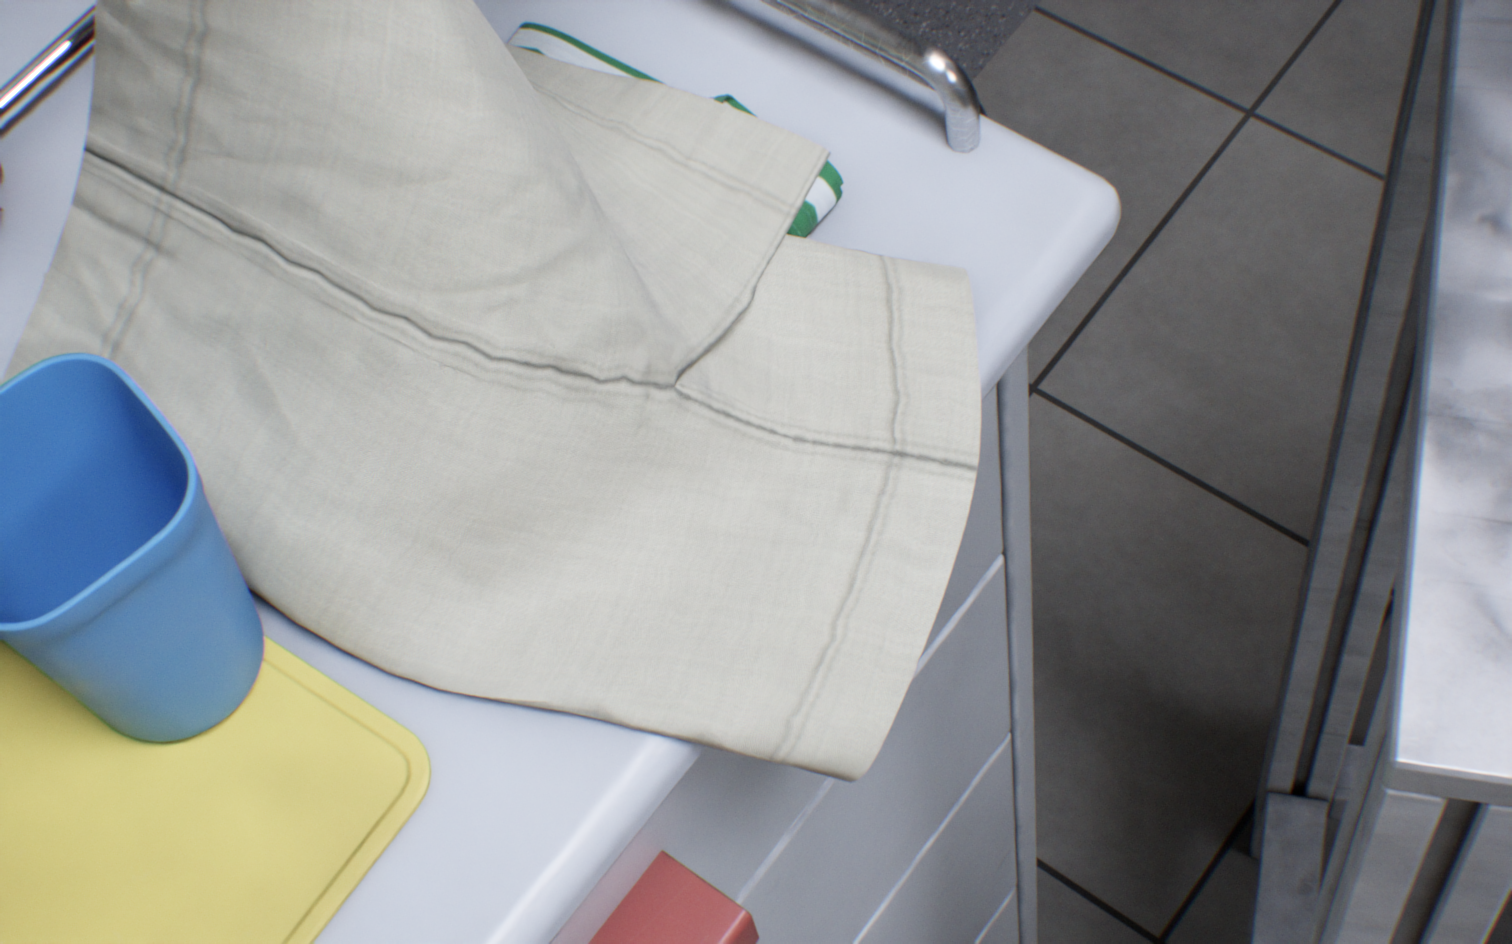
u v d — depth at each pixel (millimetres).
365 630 615
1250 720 1554
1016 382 744
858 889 898
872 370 648
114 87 551
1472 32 654
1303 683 1247
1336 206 1749
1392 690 569
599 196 653
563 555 621
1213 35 1843
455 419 588
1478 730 552
